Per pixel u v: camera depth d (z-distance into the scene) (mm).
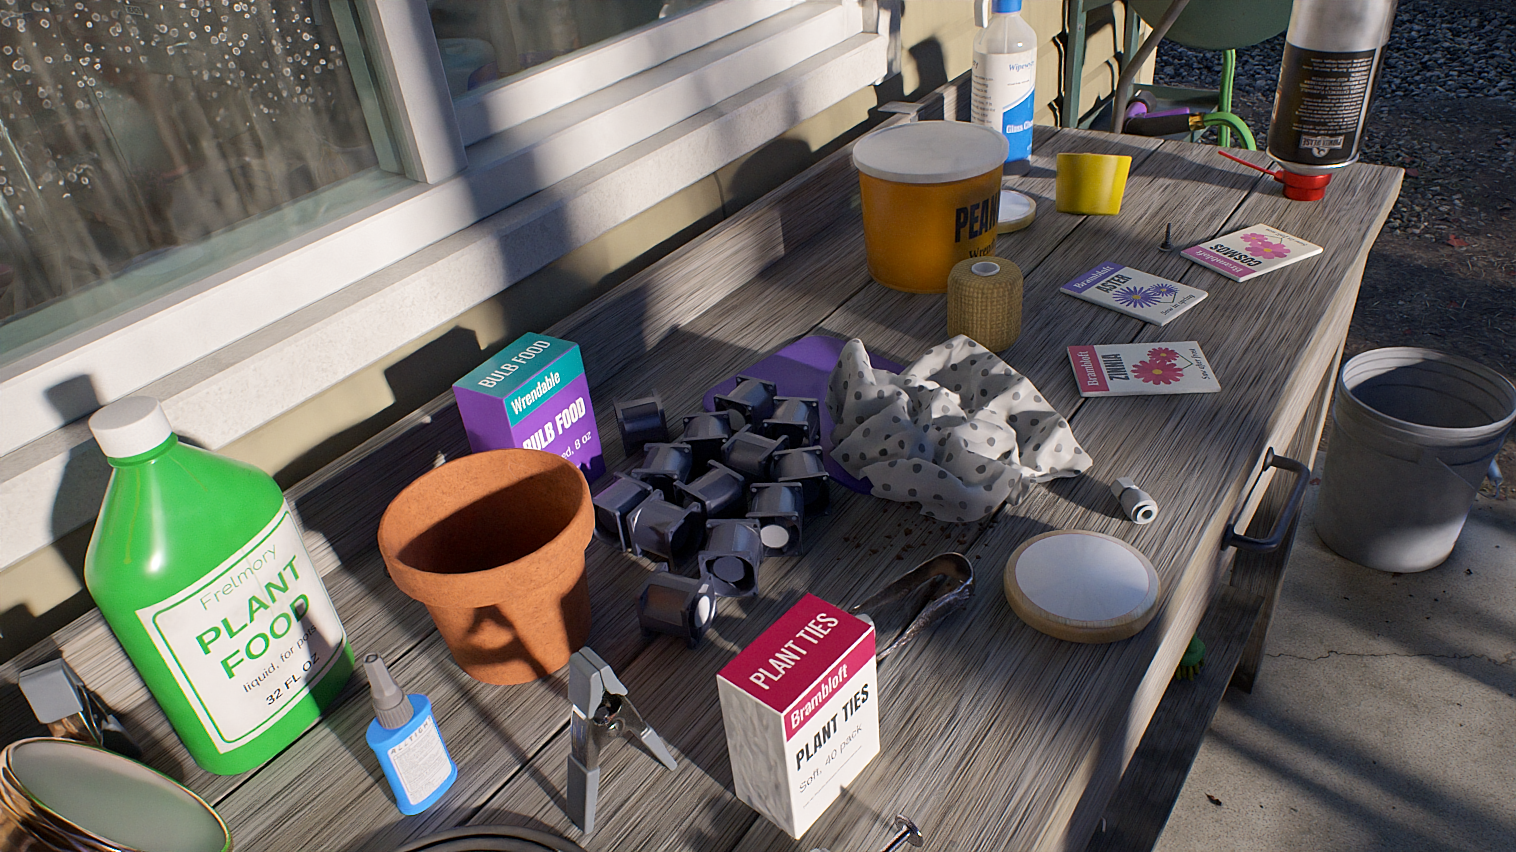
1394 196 1206
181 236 3525
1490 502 2020
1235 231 1125
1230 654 1492
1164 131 1864
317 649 652
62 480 648
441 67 840
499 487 706
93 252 3739
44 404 659
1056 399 890
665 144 1027
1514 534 1942
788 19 1225
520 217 902
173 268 765
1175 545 728
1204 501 764
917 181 990
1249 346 933
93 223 3986
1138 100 1961
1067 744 599
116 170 3504
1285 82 1109
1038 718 616
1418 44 4402
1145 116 1919
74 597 698
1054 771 585
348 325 784
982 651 663
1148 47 1703
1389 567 1883
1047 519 763
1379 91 3990
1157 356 922
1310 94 1088
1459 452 1715
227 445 766
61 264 2927
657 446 816
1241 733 1633
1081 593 676
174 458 557
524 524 720
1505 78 3965
